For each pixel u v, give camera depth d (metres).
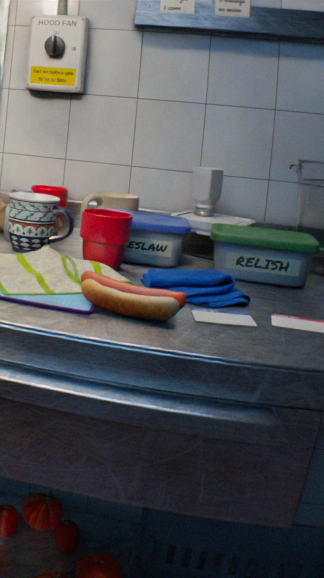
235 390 0.478
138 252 0.858
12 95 1.233
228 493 0.481
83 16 1.147
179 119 1.124
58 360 0.530
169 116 1.130
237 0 1.084
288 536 0.854
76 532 0.977
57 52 1.143
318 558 0.826
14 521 1.013
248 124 1.082
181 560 0.920
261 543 0.870
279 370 0.467
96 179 1.174
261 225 1.056
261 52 1.075
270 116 1.069
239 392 0.477
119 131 1.161
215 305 0.648
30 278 0.677
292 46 1.056
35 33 1.176
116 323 0.569
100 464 0.520
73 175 1.189
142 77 1.148
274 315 0.615
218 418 0.456
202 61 1.111
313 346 0.515
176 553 0.925
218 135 1.100
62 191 1.095
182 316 0.606
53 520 1.047
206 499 0.487
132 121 1.153
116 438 0.516
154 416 0.473
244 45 1.086
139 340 0.521
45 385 0.508
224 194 1.094
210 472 0.487
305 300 0.693
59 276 0.693
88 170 1.179
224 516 0.480
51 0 1.209
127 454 0.513
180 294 0.575
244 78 1.085
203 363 0.488
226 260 0.793
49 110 1.207
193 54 1.117
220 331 0.558
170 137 1.129
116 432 0.517
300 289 0.754
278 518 0.464
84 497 1.165
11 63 1.235
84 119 1.184
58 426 0.535
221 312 0.621
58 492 1.184
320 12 1.035
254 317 0.612
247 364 0.477
